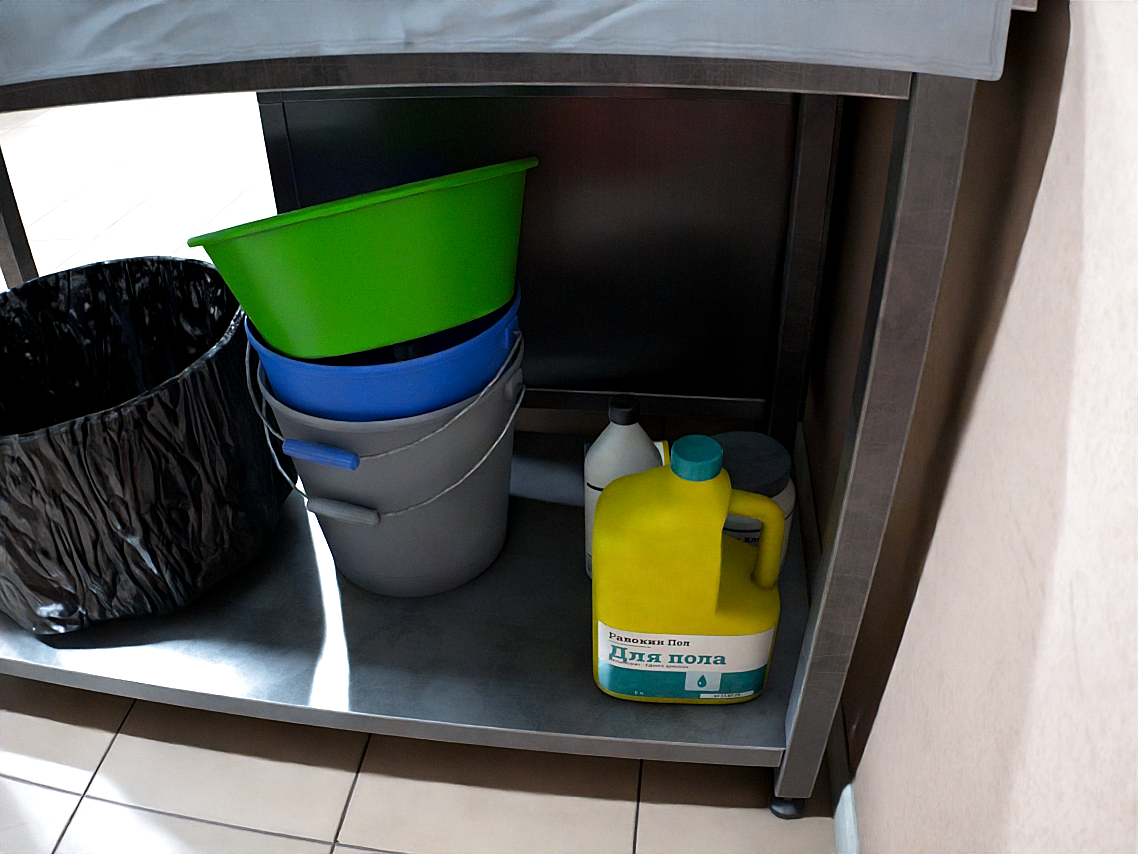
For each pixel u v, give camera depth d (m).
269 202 2.573
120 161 3.031
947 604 0.654
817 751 0.874
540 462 1.284
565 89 1.077
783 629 1.013
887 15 0.455
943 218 0.549
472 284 0.842
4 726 1.050
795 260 1.101
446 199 0.781
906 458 0.804
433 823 0.961
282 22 0.498
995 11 0.443
